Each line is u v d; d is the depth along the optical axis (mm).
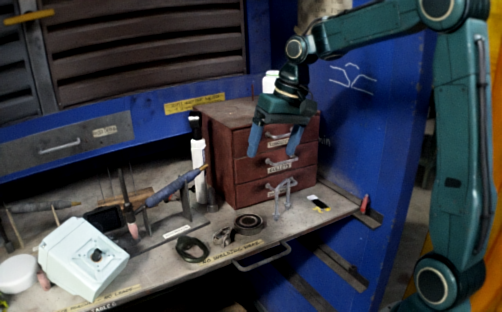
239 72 1063
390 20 393
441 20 311
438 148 384
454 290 390
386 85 702
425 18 330
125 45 893
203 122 943
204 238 817
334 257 1047
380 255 878
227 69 1025
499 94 3245
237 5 951
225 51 1035
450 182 377
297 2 859
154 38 920
